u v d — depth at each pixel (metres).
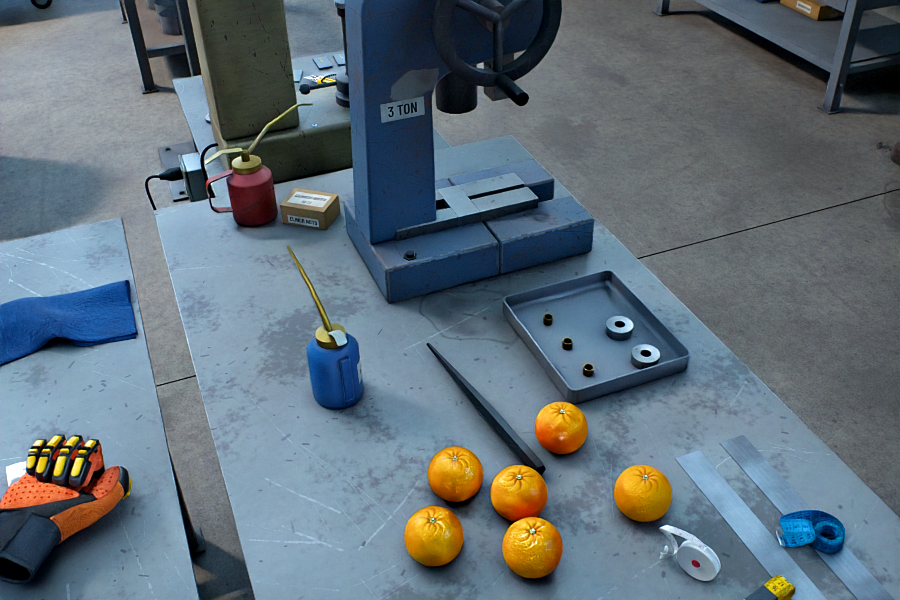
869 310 2.827
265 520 1.118
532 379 1.312
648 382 1.300
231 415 1.269
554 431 1.160
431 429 1.236
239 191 1.624
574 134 3.846
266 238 1.634
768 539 1.072
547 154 3.708
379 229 1.466
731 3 4.524
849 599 1.004
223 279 1.535
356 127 1.403
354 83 1.360
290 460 1.197
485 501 1.133
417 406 1.273
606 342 1.368
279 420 1.258
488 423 1.233
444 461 1.109
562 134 3.849
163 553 1.081
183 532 1.106
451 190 1.576
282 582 1.044
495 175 1.655
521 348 1.369
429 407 1.271
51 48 4.837
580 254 1.566
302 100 2.155
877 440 2.382
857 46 4.038
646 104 4.065
